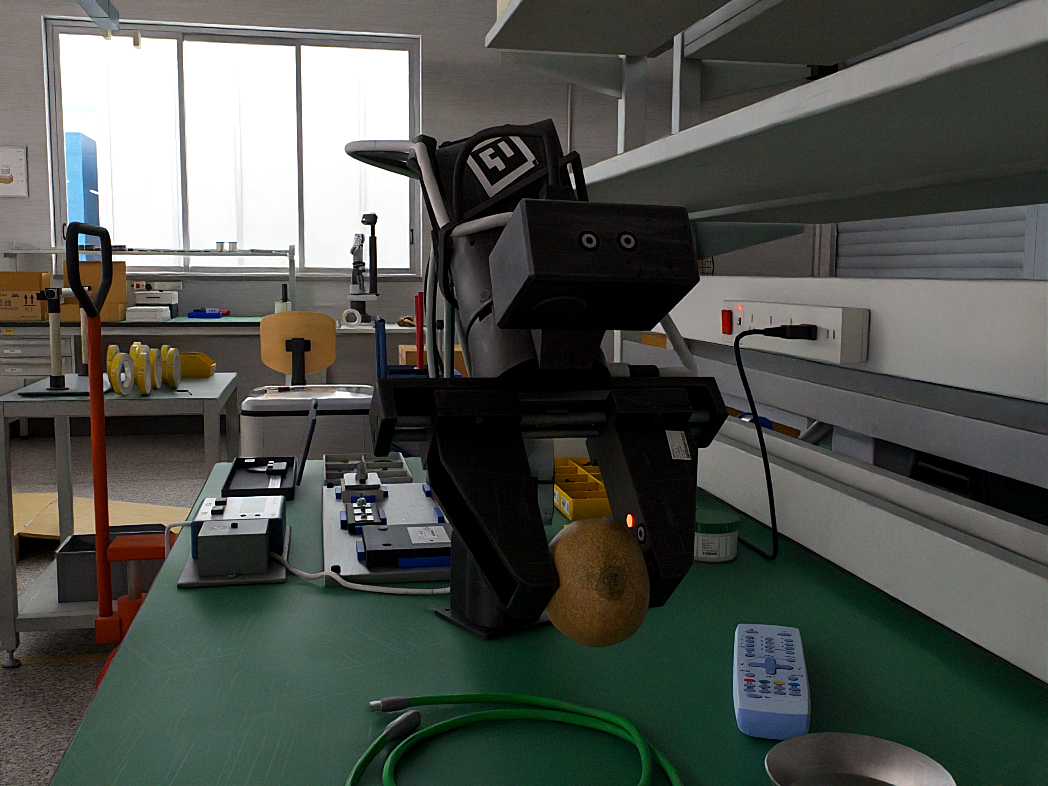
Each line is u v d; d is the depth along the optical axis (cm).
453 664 86.4
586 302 37.8
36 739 243.3
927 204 133.9
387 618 97.7
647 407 42.2
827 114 59.4
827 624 97.0
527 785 66.1
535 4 143.6
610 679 83.5
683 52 178.9
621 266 36.6
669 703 78.9
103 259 260.5
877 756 65.6
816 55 175.6
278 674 84.0
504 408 40.4
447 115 706.6
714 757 70.2
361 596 104.3
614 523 37.9
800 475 117.6
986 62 44.6
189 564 113.0
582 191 49.4
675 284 37.3
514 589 38.7
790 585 109.1
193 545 114.5
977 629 86.2
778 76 184.7
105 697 79.2
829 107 57.7
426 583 108.8
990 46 43.8
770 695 74.9
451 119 707.4
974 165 86.2
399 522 130.2
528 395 42.1
